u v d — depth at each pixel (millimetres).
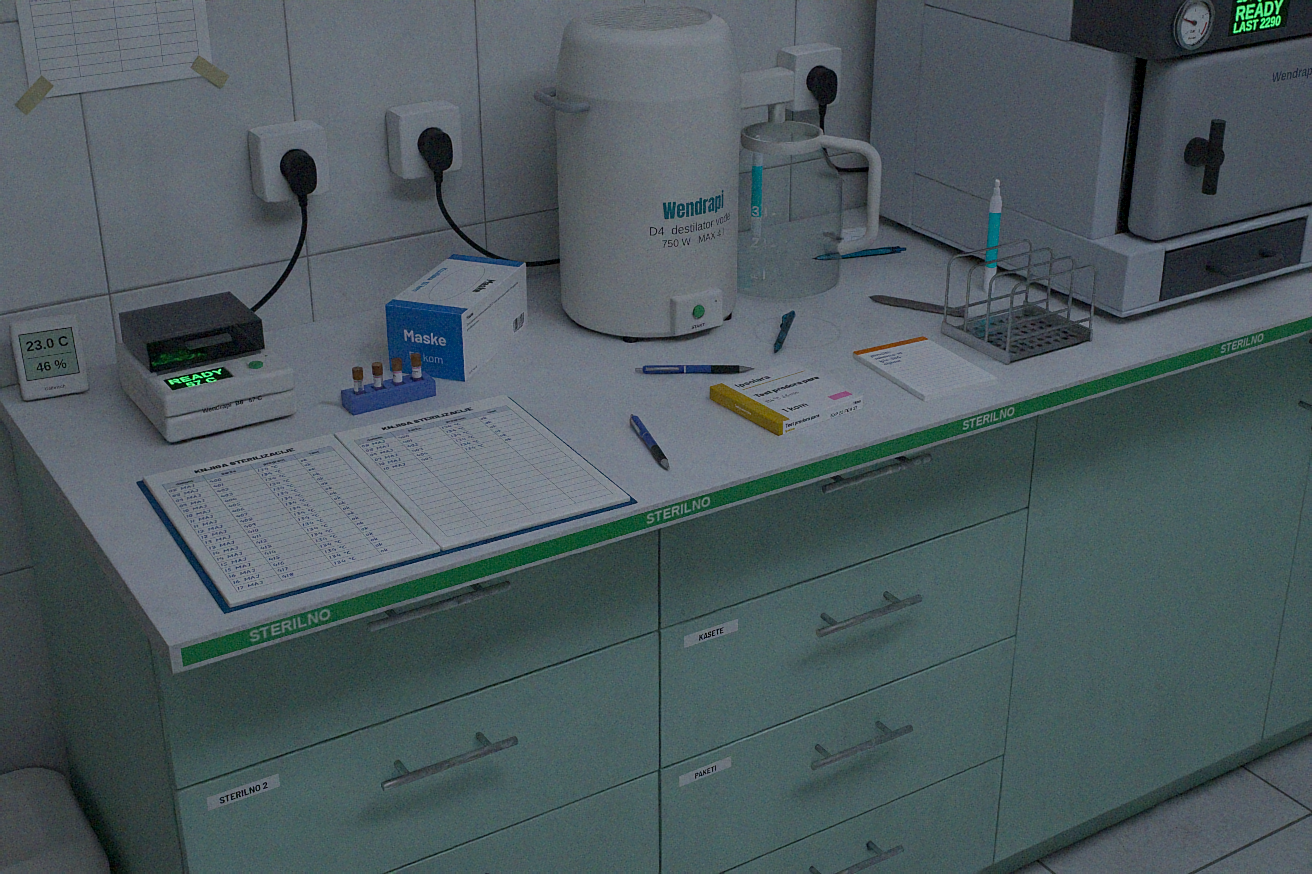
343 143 2162
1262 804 2766
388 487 1786
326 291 2223
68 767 2274
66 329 2006
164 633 1547
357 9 2109
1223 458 2423
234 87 2062
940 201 2434
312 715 1758
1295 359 2429
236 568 1636
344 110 2147
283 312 2202
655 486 1803
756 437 1909
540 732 1930
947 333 2171
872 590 2135
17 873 1990
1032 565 2285
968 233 2399
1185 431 2355
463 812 1912
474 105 2239
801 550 2045
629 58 2012
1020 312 2234
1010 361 2092
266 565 1641
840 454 1882
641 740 2017
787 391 1982
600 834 2038
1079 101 2163
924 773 2319
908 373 2047
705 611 1998
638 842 2077
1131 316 2231
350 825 1835
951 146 2388
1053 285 2278
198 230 2103
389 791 1846
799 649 2103
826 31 2495
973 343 2132
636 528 1765
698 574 1971
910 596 2176
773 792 2172
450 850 1924
